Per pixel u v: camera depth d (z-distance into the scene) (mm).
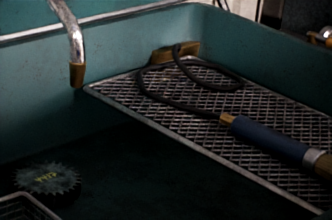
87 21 1420
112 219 1257
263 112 1387
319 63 1437
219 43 1578
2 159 1368
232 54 1562
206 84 1440
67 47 1392
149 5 1516
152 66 1490
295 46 1464
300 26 1897
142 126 1542
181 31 1584
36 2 1334
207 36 1595
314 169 1199
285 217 1312
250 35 1525
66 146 1444
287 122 1505
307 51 1449
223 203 1330
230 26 1553
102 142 1470
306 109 1416
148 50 1536
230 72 1500
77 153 1426
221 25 1567
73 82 1056
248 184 1392
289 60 1478
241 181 1398
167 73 1496
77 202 1289
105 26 1439
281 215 1316
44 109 1399
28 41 1333
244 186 1385
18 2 1308
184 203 1318
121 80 1510
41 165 1330
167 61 1548
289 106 1422
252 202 1342
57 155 1413
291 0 1897
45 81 1381
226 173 1417
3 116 1341
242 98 1432
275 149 1236
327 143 1456
